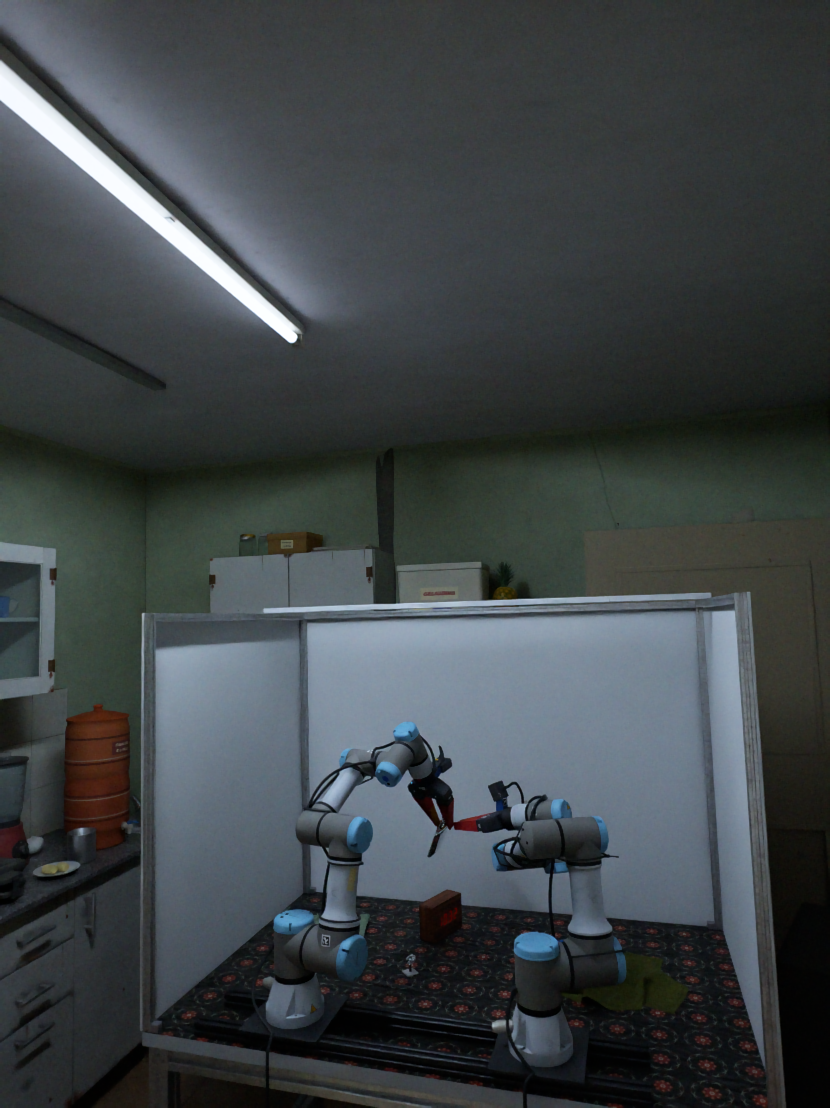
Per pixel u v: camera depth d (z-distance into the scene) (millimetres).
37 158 1263
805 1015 2016
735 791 1597
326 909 1537
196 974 1789
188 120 1180
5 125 1177
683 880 2062
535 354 2276
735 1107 1290
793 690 2754
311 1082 1488
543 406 2835
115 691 3476
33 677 2606
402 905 2249
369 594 3073
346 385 2528
